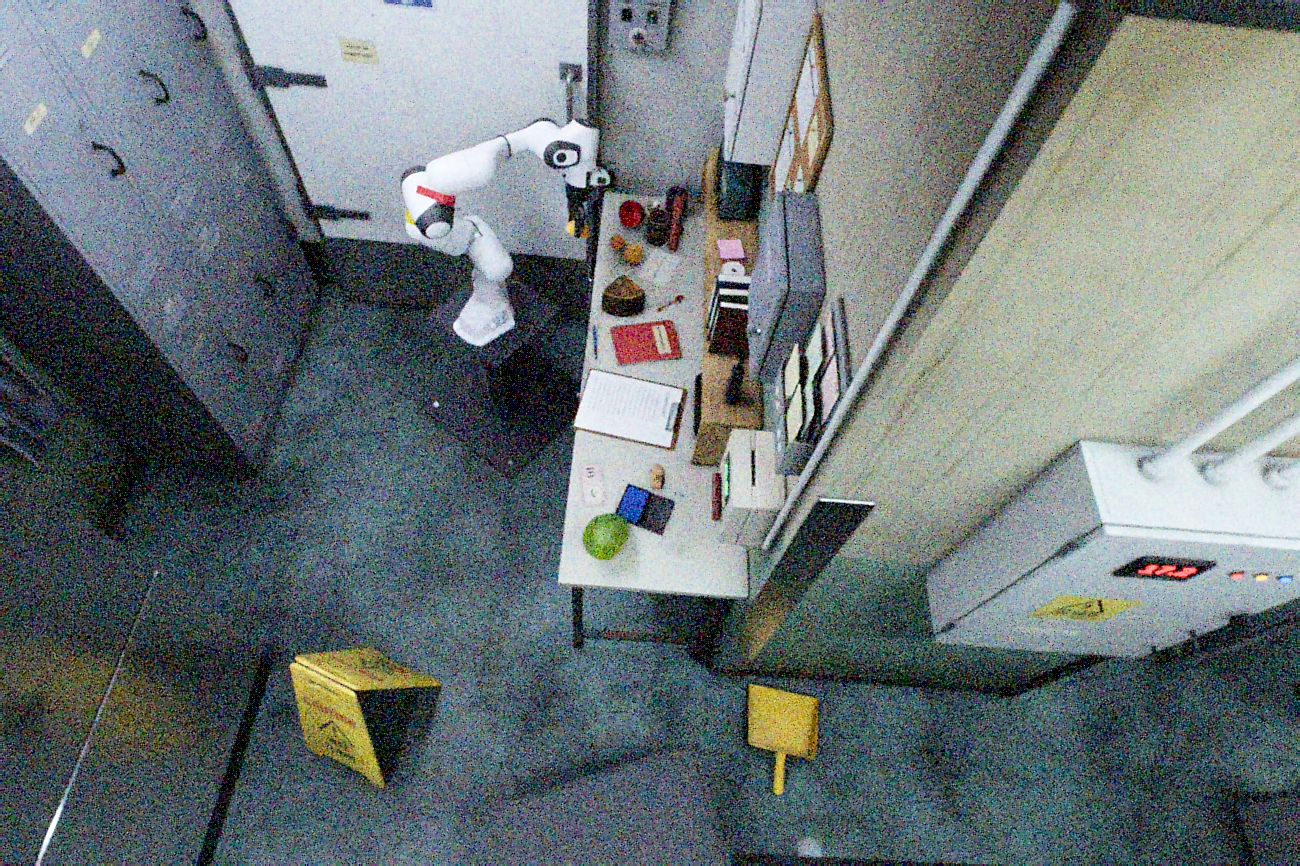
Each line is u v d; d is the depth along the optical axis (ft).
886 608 6.476
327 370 10.661
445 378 10.727
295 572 9.133
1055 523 4.085
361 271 10.722
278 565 9.164
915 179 3.519
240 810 7.802
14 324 7.245
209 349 8.371
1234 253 2.766
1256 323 3.087
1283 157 2.405
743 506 5.516
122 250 6.816
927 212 3.339
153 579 6.122
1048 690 9.015
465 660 8.736
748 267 7.702
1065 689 9.035
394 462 9.988
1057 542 4.052
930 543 5.217
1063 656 7.437
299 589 9.030
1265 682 9.245
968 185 2.797
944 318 3.169
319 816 7.823
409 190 6.844
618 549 6.560
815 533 5.115
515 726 8.404
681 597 9.302
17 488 4.641
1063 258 2.835
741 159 7.174
